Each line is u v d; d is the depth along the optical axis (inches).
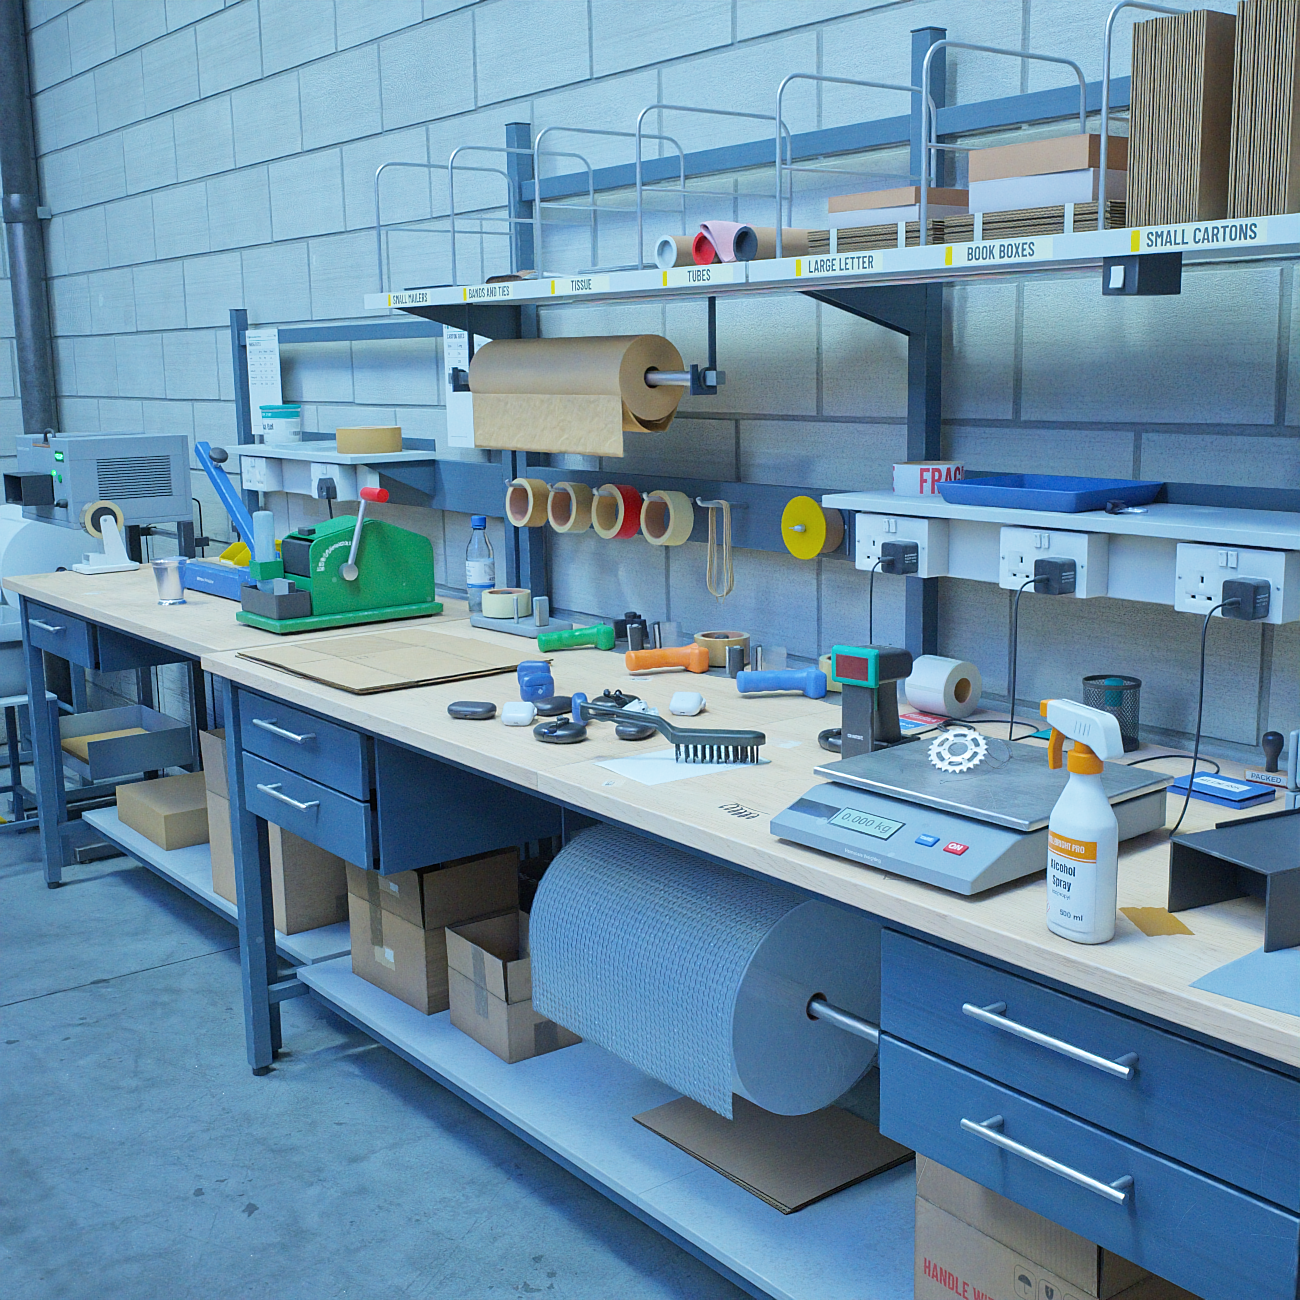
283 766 119.46
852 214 88.07
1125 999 57.59
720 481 118.71
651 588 131.03
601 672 114.15
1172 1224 59.30
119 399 223.92
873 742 83.30
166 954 158.09
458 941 118.00
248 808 124.80
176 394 206.63
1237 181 67.83
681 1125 103.61
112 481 183.20
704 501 113.47
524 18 135.24
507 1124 108.39
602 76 127.91
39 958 157.65
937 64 97.98
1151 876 68.04
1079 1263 73.15
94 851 187.60
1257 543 74.09
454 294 117.39
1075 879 60.09
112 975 152.91
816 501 110.01
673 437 126.28
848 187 107.94
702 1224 92.60
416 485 150.11
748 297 117.53
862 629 112.13
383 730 101.17
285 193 174.77
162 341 208.65
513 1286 100.46
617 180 124.05
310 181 169.76
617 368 108.65
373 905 127.16
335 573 134.99
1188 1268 58.97
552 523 130.08
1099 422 94.42
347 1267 102.91
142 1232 107.51
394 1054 134.35
